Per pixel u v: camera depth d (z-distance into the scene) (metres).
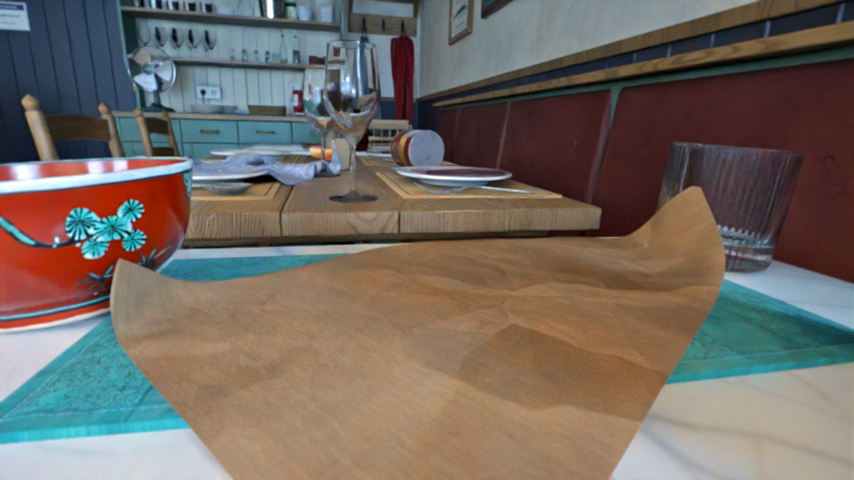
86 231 0.189
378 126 3.316
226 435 0.137
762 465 0.137
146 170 0.205
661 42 1.005
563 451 0.137
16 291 0.185
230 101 3.323
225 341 0.195
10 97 3.053
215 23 3.178
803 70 0.688
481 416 0.150
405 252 0.340
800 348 0.205
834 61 0.649
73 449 0.136
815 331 0.224
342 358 0.183
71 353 0.184
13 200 0.170
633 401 0.161
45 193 0.175
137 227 0.208
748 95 0.773
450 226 0.558
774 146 0.720
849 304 0.273
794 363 0.193
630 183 1.043
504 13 1.915
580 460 0.134
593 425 0.148
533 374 0.175
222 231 0.501
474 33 2.293
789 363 0.193
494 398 0.159
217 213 0.496
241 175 0.664
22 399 0.153
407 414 0.150
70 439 0.140
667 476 0.132
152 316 0.208
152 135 2.842
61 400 0.153
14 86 3.043
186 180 0.239
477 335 0.207
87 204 0.187
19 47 2.995
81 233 0.188
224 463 0.127
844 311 0.262
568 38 1.427
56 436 0.140
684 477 0.132
